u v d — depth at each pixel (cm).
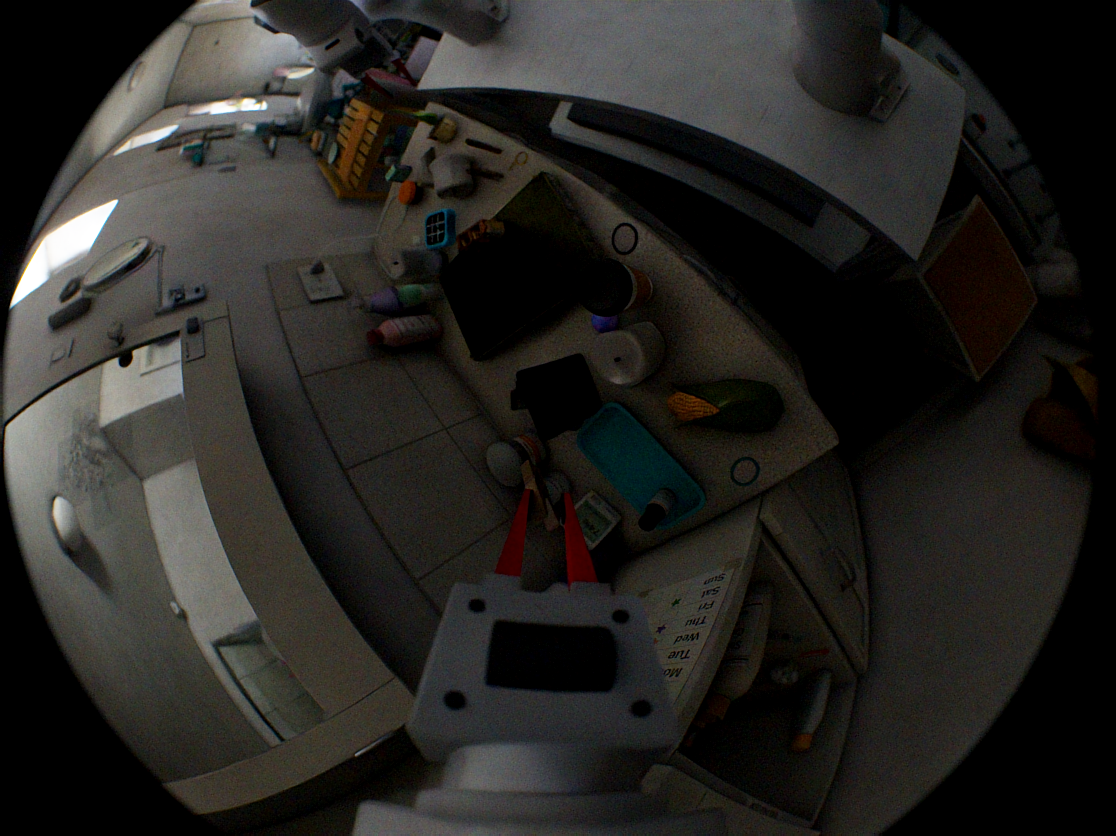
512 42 42.9
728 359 37.6
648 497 50.4
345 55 18.1
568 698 7.1
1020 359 23.0
